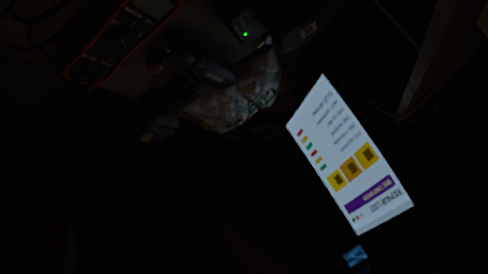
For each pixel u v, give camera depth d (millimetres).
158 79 620
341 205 825
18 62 1241
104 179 2743
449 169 1685
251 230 8775
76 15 382
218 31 596
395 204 667
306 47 842
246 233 8697
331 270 5809
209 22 560
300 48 829
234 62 720
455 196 976
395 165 648
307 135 850
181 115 793
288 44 493
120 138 2344
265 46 725
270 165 4732
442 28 236
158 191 3473
